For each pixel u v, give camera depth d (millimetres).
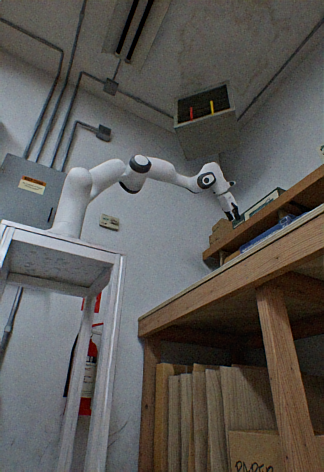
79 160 1992
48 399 1251
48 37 2046
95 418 680
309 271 1010
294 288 963
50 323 1402
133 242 1884
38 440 1169
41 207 1546
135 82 2318
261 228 1803
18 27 1981
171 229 2111
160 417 1307
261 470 789
